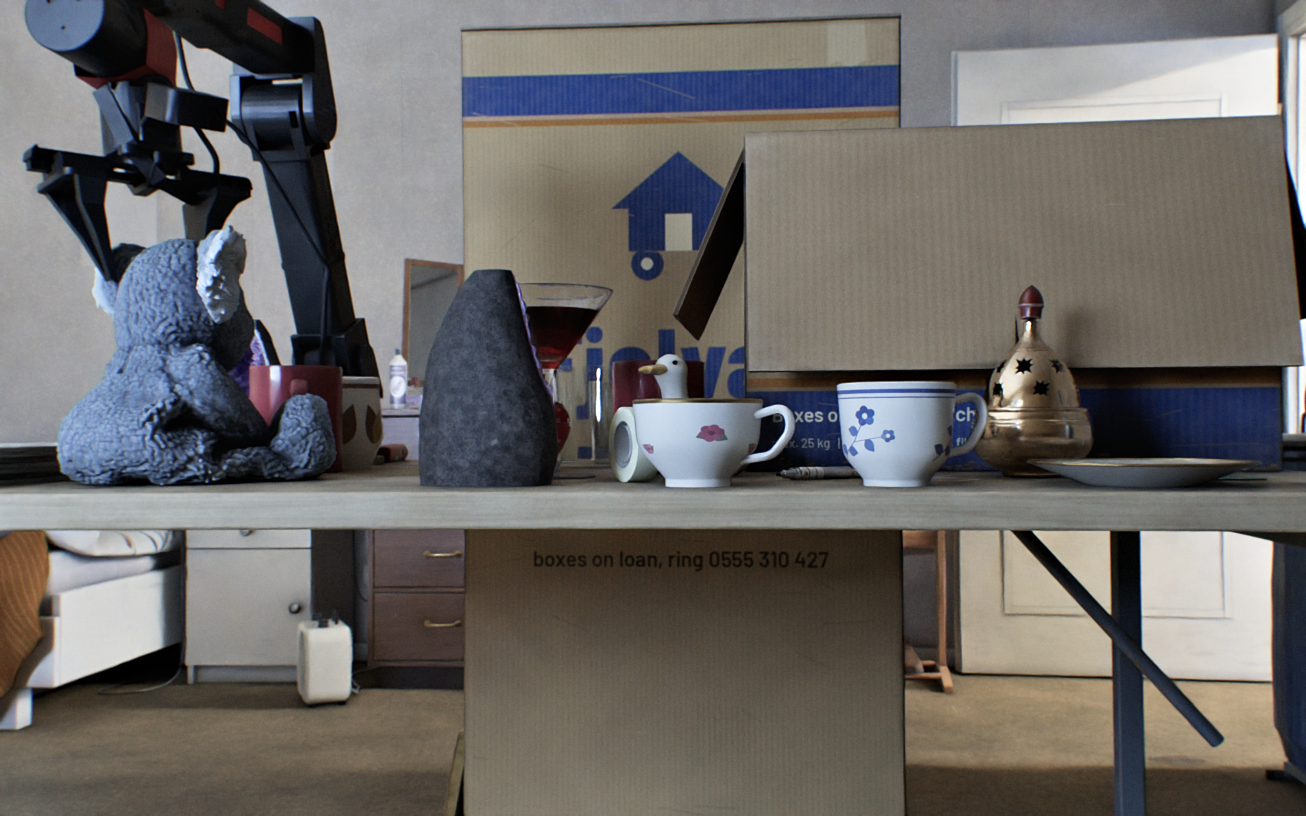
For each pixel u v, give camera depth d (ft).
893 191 3.475
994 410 3.068
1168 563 12.819
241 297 3.168
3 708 11.039
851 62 5.466
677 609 5.503
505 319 2.792
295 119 4.041
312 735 10.669
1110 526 2.463
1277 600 8.874
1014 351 3.126
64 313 14.353
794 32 5.486
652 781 5.507
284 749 10.223
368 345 4.417
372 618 12.480
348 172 14.109
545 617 5.548
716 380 5.502
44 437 14.358
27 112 14.405
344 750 10.160
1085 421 3.047
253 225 14.190
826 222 3.465
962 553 13.052
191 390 2.975
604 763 5.524
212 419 3.004
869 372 3.529
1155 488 2.581
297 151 4.045
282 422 3.139
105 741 10.594
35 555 11.035
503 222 5.582
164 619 12.858
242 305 3.161
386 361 14.057
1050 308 3.352
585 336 5.547
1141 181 3.429
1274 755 9.973
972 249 3.414
